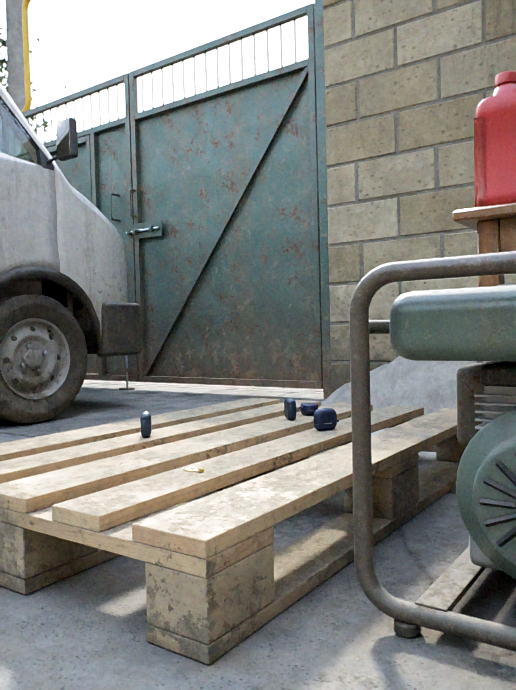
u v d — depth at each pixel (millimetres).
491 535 739
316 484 926
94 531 802
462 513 798
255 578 771
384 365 2830
